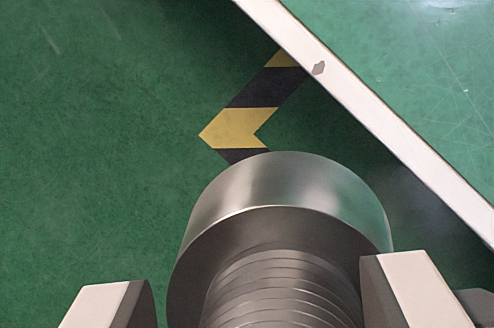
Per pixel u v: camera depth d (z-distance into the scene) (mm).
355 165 1170
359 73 349
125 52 1160
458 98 348
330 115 1159
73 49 1164
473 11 341
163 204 1199
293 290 105
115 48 1160
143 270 1220
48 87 1177
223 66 1155
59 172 1200
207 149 1179
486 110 348
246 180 125
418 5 342
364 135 1161
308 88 1153
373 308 91
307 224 115
